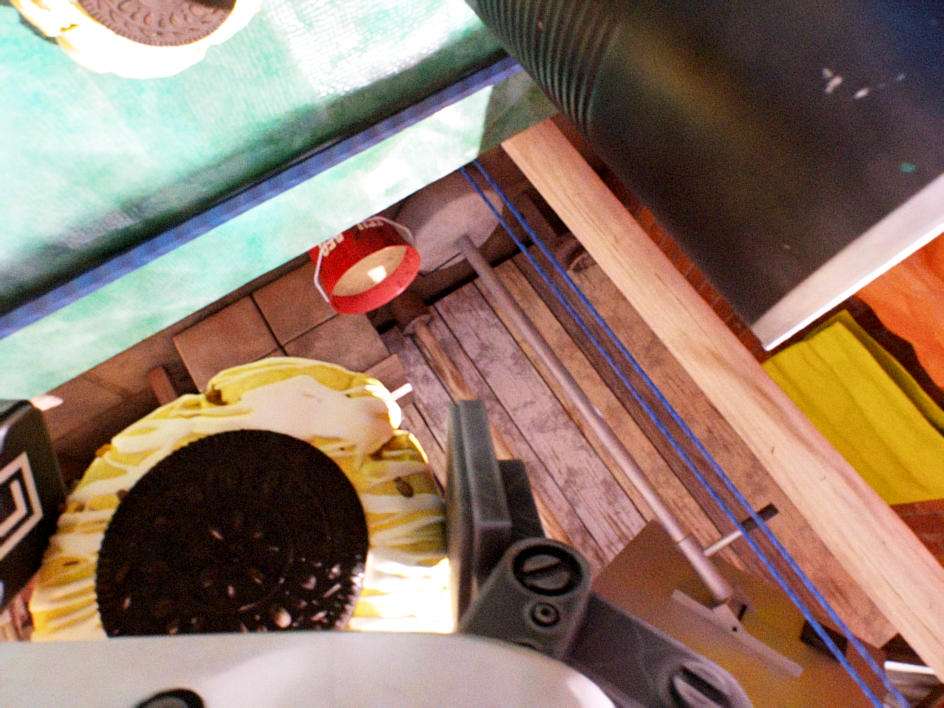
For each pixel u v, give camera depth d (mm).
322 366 124
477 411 108
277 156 267
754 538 2046
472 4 170
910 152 93
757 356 2108
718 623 1435
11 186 207
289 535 99
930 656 417
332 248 1392
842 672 1394
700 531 2054
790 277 114
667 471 2124
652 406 2207
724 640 1397
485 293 2366
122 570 92
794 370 1690
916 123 92
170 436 110
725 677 68
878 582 425
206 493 100
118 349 315
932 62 90
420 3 243
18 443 99
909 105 92
